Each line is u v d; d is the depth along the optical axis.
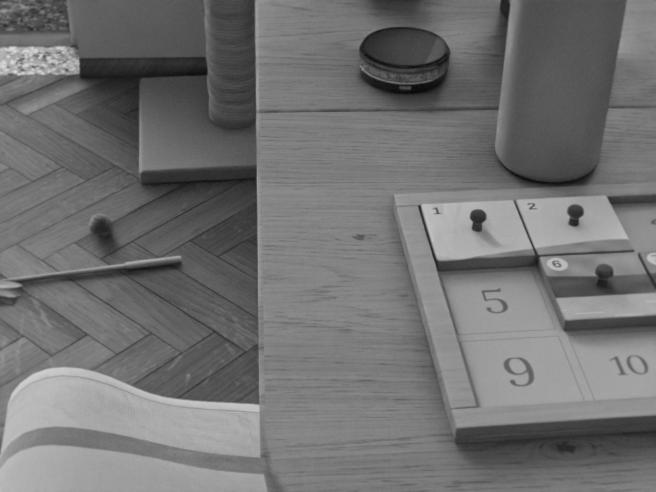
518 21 0.759
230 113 2.259
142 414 0.987
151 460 0.942
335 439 0.615
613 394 0.637
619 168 0.829
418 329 0.686
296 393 0.642
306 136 0.856
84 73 2.489
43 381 0.986
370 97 0.904
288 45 0.971
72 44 2.611
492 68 0.945
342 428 0.621
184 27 2.460
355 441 0.614
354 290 0.714
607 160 0.837
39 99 2.419
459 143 0.852
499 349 0.665
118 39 2.468
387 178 0.813
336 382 0.649
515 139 0.800
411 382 0.650
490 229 0.743
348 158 0.833
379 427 0.622
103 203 2.121
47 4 2.779
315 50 0.965
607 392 0.639
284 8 1.027
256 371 1.772
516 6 0.758
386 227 0.767
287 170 0.819
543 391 0.638
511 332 0.677
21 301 1.895
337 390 0.644
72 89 2.454
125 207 2.112
